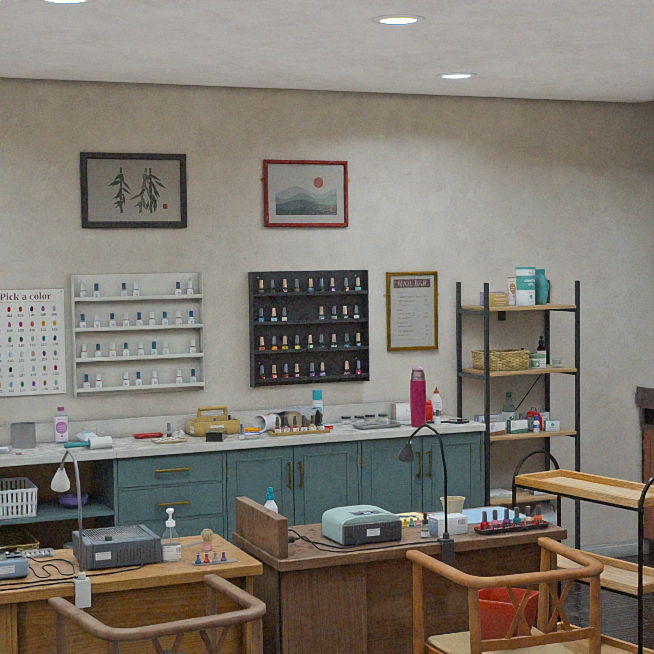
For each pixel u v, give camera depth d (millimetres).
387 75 6024
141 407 6255
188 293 6273
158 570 4134
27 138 5978
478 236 6934
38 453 5724
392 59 5527
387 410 6742
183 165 6255
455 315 6903
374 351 6727
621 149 7264
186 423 6270
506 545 4572
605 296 7272
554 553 4688
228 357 6415
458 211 6879
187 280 6307
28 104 5972
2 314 5966
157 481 5875
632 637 5849
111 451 5766
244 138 6390
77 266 6099
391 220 6727
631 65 5802
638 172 7317
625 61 5676
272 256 6479
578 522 6876
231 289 6404
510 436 6686
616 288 7298
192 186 6299
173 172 6251
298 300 6540
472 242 6921
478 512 4968
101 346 6157
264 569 4439
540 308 6718
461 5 4336
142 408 6257
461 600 4606
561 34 4944
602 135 7210
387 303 6725
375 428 6373
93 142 6099
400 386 6796
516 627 4225
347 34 4881
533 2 4300
